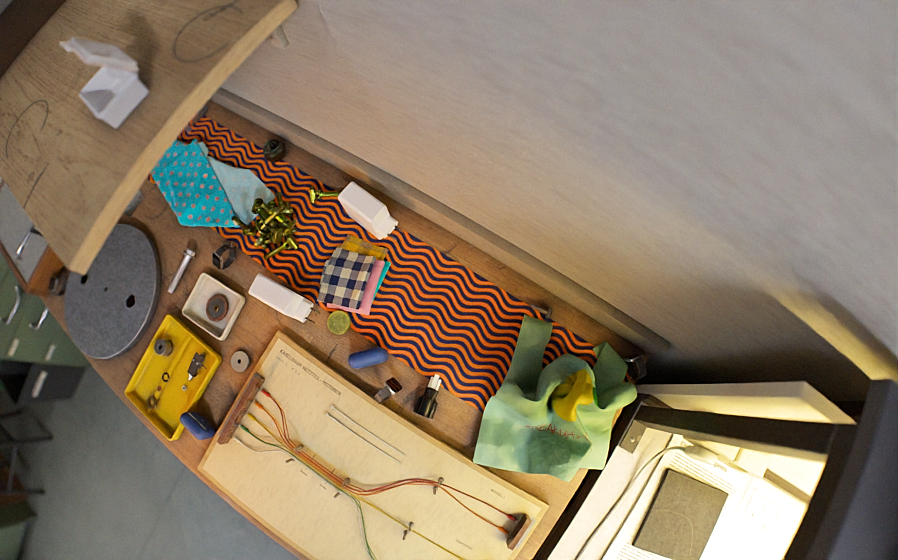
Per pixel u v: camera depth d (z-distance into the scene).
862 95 0.136
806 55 0.143
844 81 0.138
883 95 0.126
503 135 0.384
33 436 1.343
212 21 0.302
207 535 1.291
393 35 0.325
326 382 0.627
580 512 0.600
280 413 0.616
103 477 1.322
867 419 0.208
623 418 0.660
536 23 0.237
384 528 0.579
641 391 0.654
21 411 1.358
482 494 0.591
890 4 0.092
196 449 0.617
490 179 0.484
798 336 0.353
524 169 0.419
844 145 0.166
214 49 0.293
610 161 0.325
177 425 0.622
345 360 0.653
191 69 0.289
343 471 0.598
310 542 0.571
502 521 0.582
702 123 0.229
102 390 1.403
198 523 1.300
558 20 0.225
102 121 0.281
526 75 0.290
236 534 1.297
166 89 0.285
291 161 0.730
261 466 0.597
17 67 0.311
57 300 0.673
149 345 0.633
